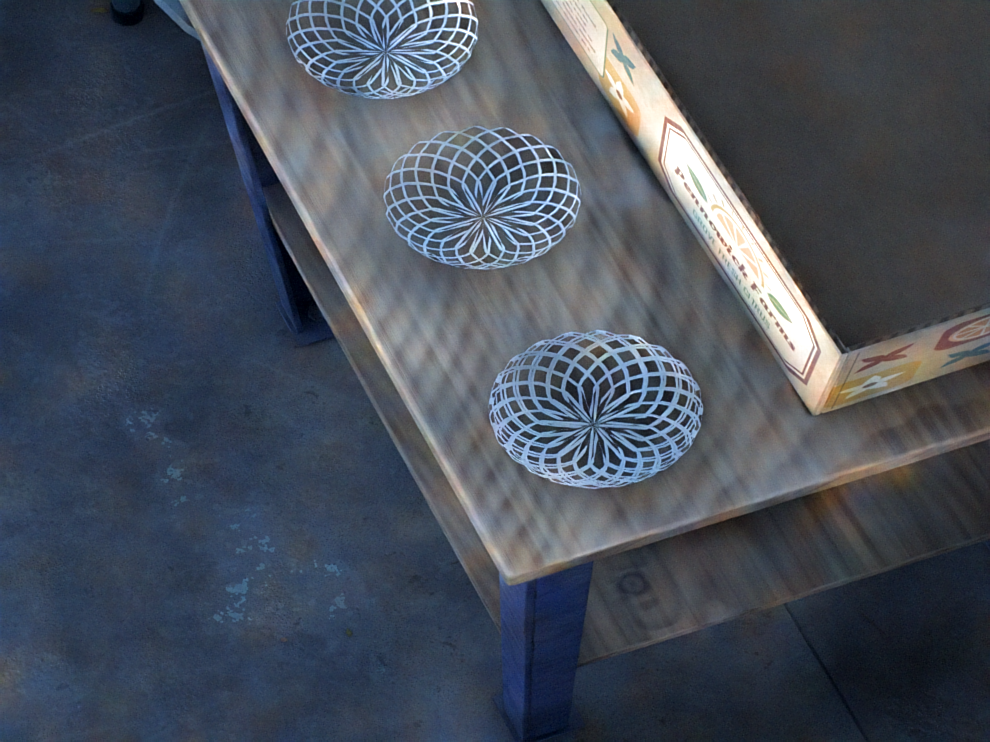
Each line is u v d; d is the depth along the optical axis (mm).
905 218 1234
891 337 1102
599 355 1216
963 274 1222
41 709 1931
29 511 1992
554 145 1259
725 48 1271
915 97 1259
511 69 1276
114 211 2092
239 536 1983
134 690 1936
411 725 1924
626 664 1942
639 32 1274
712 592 1660
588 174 1253
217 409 2024
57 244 2081
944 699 1929
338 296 1743
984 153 1247
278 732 1923
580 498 1188
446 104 1268
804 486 1191
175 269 2071
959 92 1260
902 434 1199
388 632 1953
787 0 1281
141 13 2143
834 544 1672
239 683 1938
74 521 1989
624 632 1650
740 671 1939
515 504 1187
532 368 1194
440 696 1933
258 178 1685
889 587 1964
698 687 1934
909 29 1274
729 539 1674
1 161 2110
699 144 1139
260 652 1947
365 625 1955
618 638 1649
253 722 1926
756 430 1201
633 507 1186
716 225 1187
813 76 1264
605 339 1192
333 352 2042
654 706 1929
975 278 1221
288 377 2034
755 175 1243
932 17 1277
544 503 1187
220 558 1976
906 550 1670
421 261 1235
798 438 1199
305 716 1928
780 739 1918
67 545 1981
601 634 1650
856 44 1271
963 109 1257
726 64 1267
